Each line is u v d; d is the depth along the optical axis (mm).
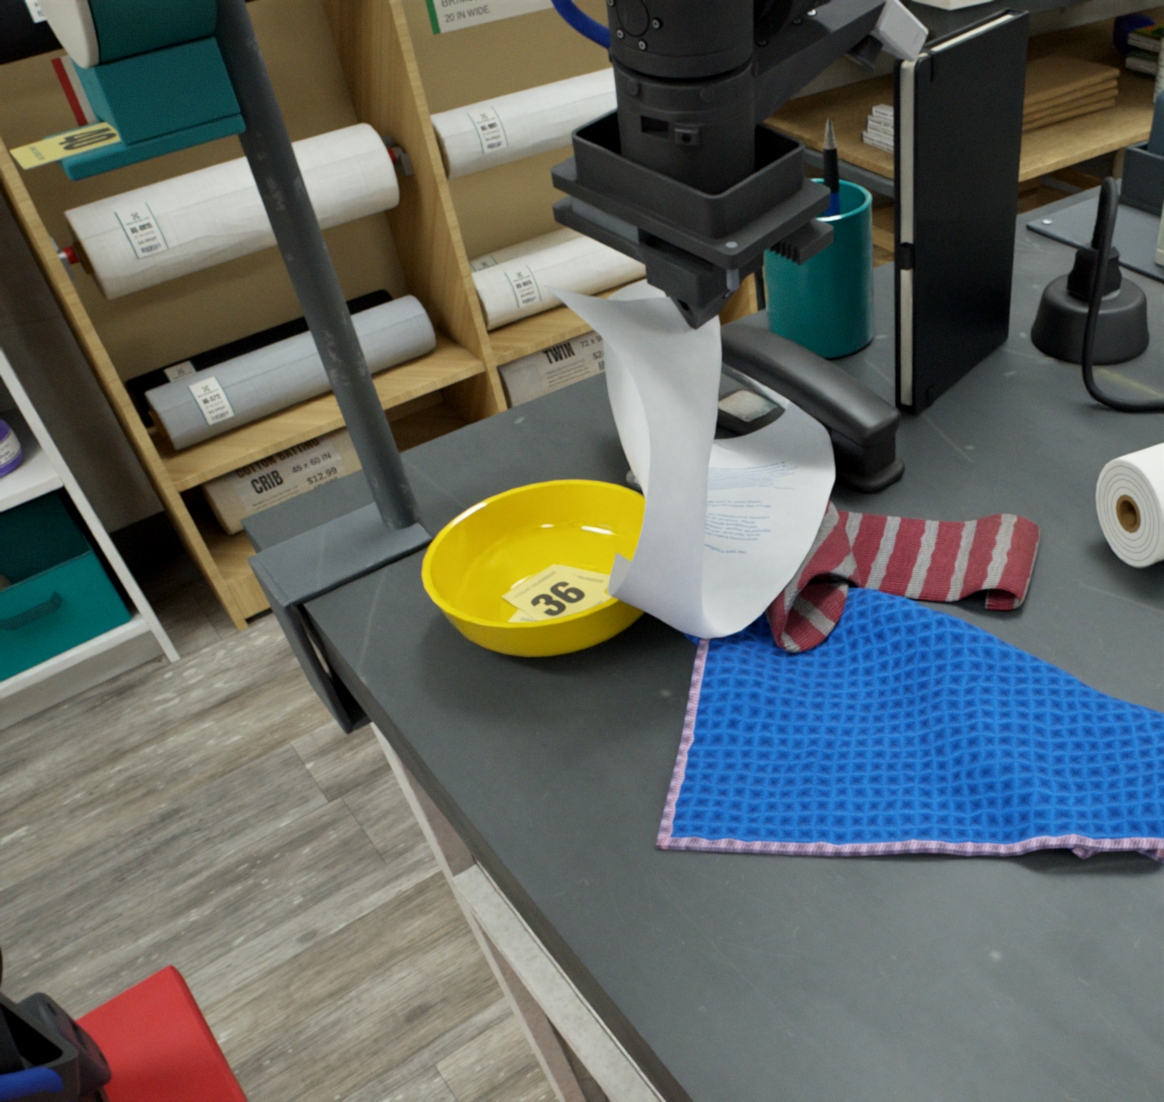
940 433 695
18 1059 312
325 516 649
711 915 449
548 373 2272
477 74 2059
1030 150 2249
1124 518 589
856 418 625
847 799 485
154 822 1712
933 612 531
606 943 440
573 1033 757
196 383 1840
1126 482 573
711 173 450
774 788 491
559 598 578
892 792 486
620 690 540
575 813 487
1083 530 622
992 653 520
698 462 484
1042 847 457
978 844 467
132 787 1765
